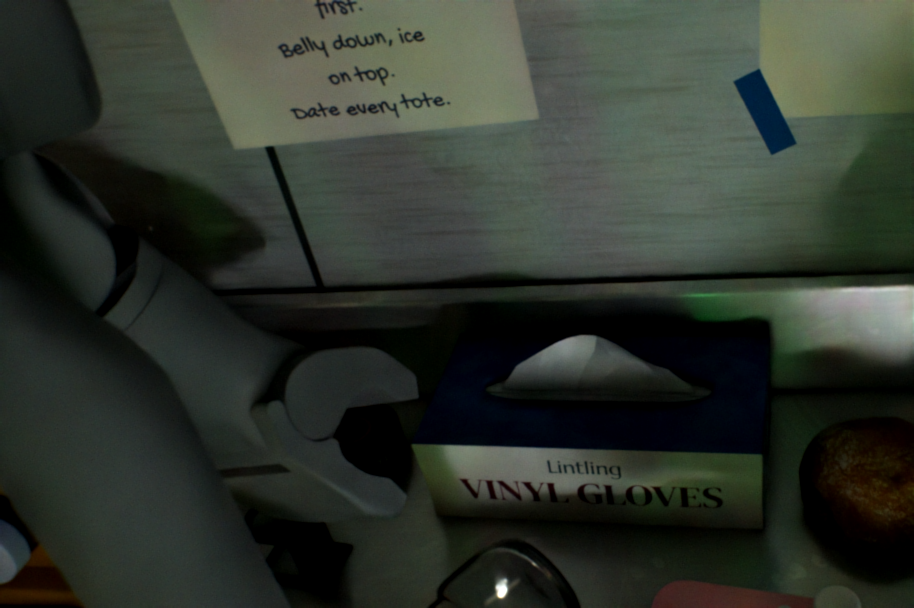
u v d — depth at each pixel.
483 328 0.768
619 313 0.745
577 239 0.737
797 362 0.759
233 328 0.481
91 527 0.233
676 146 0.679
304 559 0.667
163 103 0.698
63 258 0.401
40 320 0.213
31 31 0.182
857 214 0.699
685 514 0.672
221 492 0.261
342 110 0.682
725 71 0.641
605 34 0.633
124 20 0.660
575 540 0.683
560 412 0.676
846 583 0.630
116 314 0.429
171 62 0.677
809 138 0.666
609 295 0.737
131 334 0.437
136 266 0.435
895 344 0.738
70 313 0.223
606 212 0.719
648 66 0.644
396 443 0.754
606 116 0.670
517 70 0.650
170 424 0.241
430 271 0.770
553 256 0.749
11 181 0.381
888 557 0.642
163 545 0.243
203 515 0.251
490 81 0.657
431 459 0.676
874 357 0.748
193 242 0.775
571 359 0.688
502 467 0.669
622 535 0.682
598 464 0.653
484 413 0.684
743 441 0.634
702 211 0.711
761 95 0.644
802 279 0.724
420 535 0.703
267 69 0.668
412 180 0.718
